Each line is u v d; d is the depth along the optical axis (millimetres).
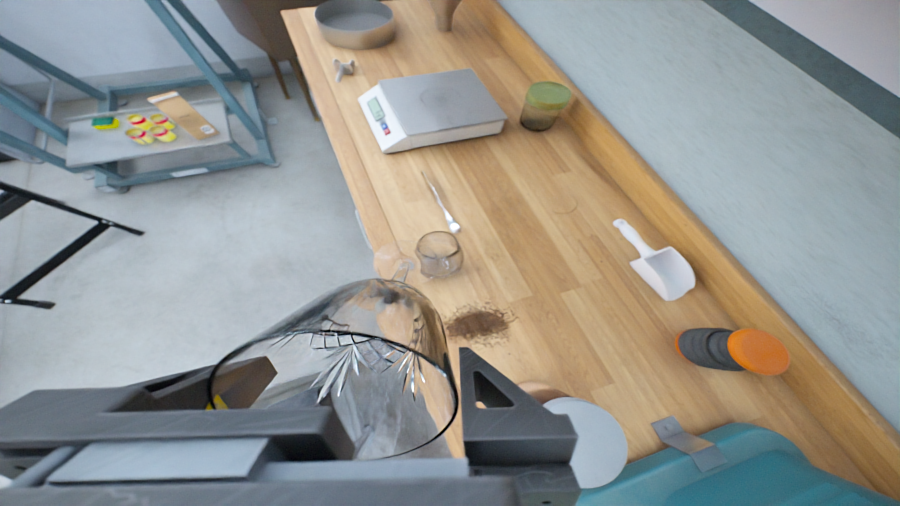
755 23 328
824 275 359
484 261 494
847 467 392
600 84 548
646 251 478
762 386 430
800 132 329
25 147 1137
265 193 1374
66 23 1270
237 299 1156
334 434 64
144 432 60
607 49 507
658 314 470
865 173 298
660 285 459
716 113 396
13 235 1223
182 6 1105
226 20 1414
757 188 387
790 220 368
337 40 700
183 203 1329
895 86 262
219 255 1231
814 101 310
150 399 75
